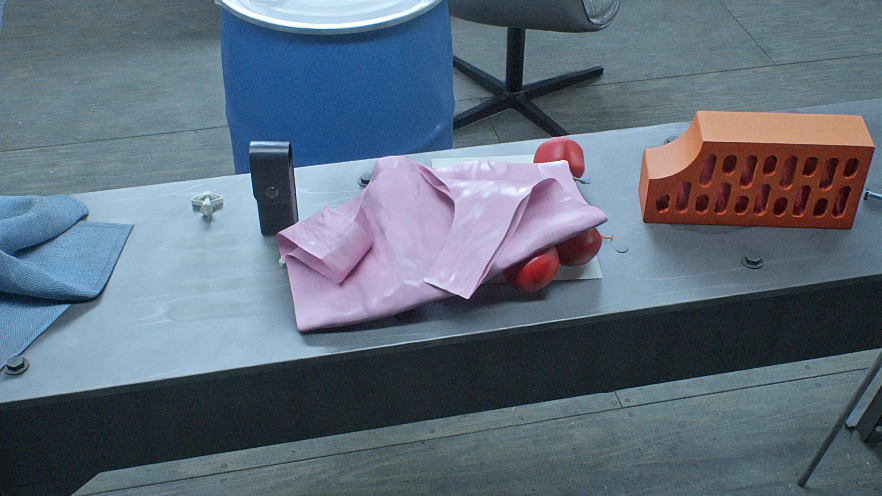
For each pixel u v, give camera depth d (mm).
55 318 1250
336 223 1262
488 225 1255
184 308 1265
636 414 2323
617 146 1519
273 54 2082
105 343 1222
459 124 3107
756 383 2393
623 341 1315
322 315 1231
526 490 2170
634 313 1273
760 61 3433
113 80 3327
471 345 1266
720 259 1338
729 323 1335
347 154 2179
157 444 1256
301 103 2116
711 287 1299
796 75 3371
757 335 1358
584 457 2234
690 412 2328
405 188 1297
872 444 2264
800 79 3353
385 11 2079
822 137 1320
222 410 1245
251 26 2084
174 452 1269
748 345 1366
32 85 3303
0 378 1181
